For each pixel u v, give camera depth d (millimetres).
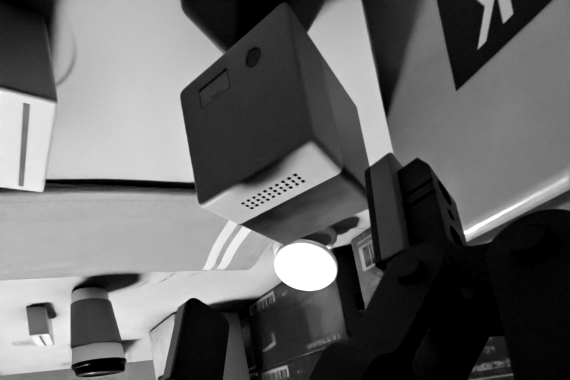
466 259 75
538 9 105
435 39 132
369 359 70
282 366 632
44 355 841
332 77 161
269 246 446
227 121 149
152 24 184
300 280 466
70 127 236
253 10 163
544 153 107
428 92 136
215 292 607
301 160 138
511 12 111
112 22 181
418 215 89
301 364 587
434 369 87
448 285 74
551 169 106
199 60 206
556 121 104
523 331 57
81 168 273
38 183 219
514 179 114
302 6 172
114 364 482
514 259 63
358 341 79
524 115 110
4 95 162
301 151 133
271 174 143
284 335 618
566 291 55
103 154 263
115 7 175
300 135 131
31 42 168
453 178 131
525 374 55
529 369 55
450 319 79
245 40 143
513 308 60
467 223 129
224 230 394
